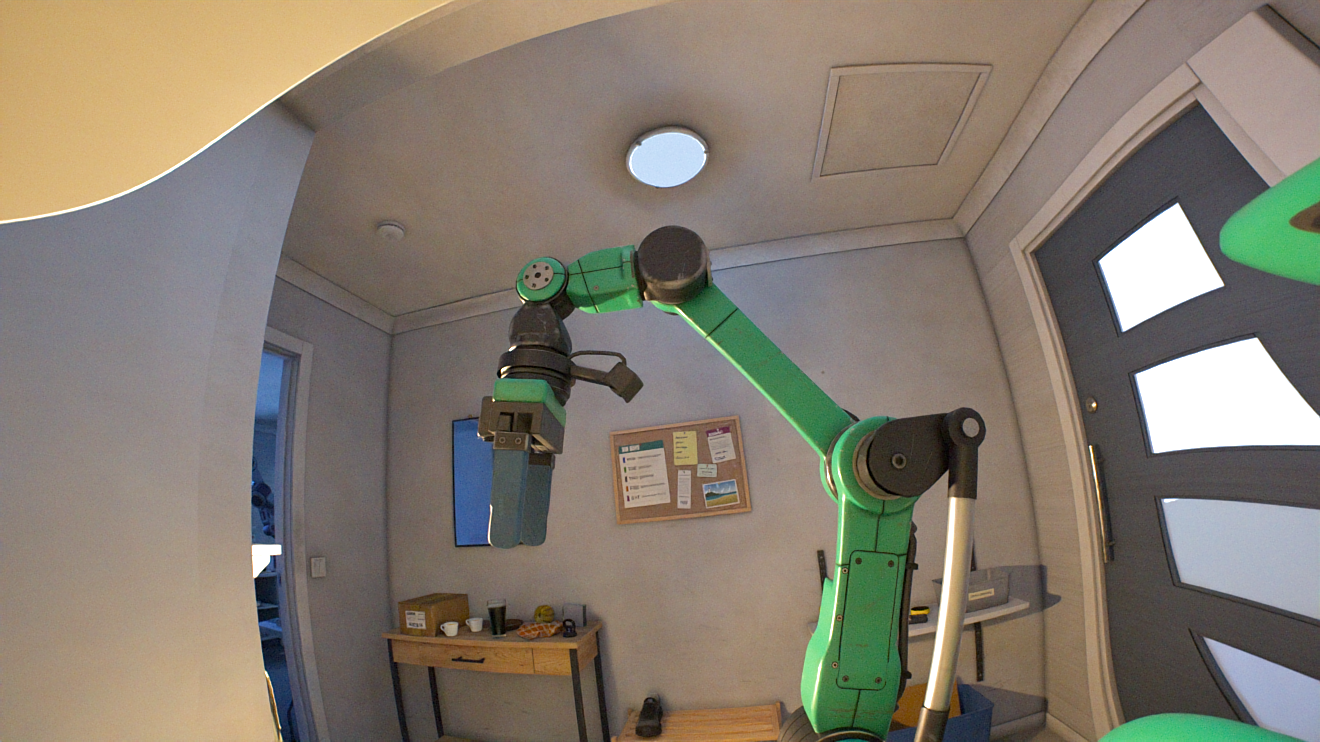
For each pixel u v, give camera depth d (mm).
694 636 1860
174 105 95
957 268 2002
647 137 1388
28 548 337
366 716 1729
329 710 1527
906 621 255
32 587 338
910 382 1933
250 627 534
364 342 2267
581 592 1987
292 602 1542
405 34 636
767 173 1647
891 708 236
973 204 1832
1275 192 68
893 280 2048
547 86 1172
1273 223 69
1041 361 1575
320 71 647
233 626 503
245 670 498
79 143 103
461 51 706
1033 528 1684
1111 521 1203
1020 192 1498
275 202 694
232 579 527
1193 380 864
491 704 1932
